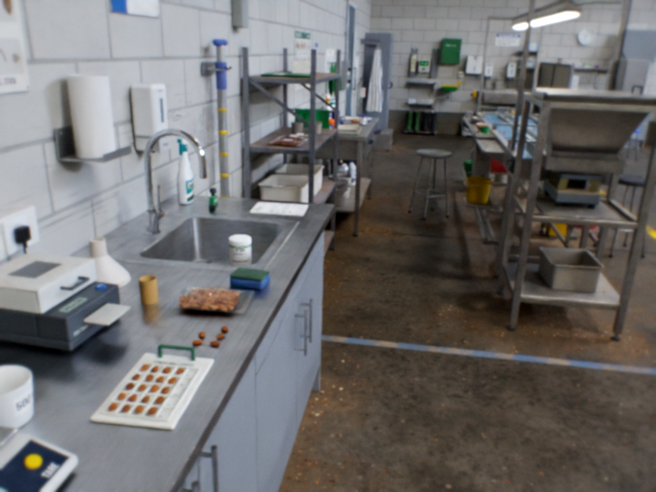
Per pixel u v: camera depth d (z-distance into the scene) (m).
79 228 1.786
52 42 1.584
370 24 10.727
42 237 1.609
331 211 2.312
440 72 10.808
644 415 2.577
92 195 1.847
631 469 2.237
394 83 11.004
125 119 2.016
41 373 1.116
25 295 1.161
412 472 2.186
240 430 1.346
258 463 1.557
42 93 1.560
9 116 1.440
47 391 1.060
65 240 1.718
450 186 6.843
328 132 4.060
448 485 2.126
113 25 1.887
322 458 2.246
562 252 3.571
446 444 2.347
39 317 1.171
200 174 1.843
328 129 4.210
